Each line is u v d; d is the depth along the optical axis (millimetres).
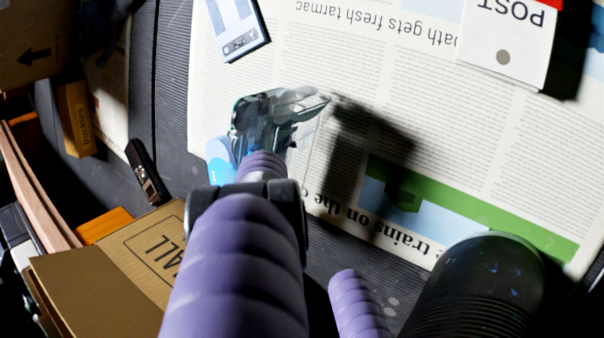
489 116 198
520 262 184
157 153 424
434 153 229
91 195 649
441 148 225
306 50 258
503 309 150
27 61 427
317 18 243
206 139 357
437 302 177
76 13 416
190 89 346
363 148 259
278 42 269
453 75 203
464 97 204
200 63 326
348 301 96
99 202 628
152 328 245
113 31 383
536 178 190
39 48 439
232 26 283
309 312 361
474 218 226
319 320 356
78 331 203
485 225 222
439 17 194
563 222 185
